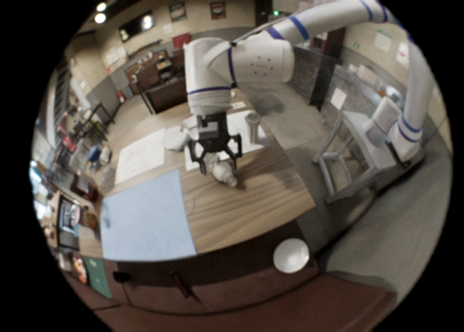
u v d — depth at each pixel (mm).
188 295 344
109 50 1117
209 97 231
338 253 545
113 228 285
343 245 600
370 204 869
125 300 229
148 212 331
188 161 425
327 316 102
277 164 405
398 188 534
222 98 243
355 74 743
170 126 531
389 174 672
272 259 466
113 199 347
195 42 171
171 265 444
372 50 538
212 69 205
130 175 405
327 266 482
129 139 521
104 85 1578
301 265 385
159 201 352
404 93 430
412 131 179
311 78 1391
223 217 329
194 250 278
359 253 372
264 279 416
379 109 401
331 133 857
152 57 1921
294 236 513
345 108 1005
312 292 252
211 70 206
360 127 586
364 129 551
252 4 1643
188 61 198
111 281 278
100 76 1323
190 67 203
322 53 1002
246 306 340
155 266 427
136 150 472
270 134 471
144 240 281
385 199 643
